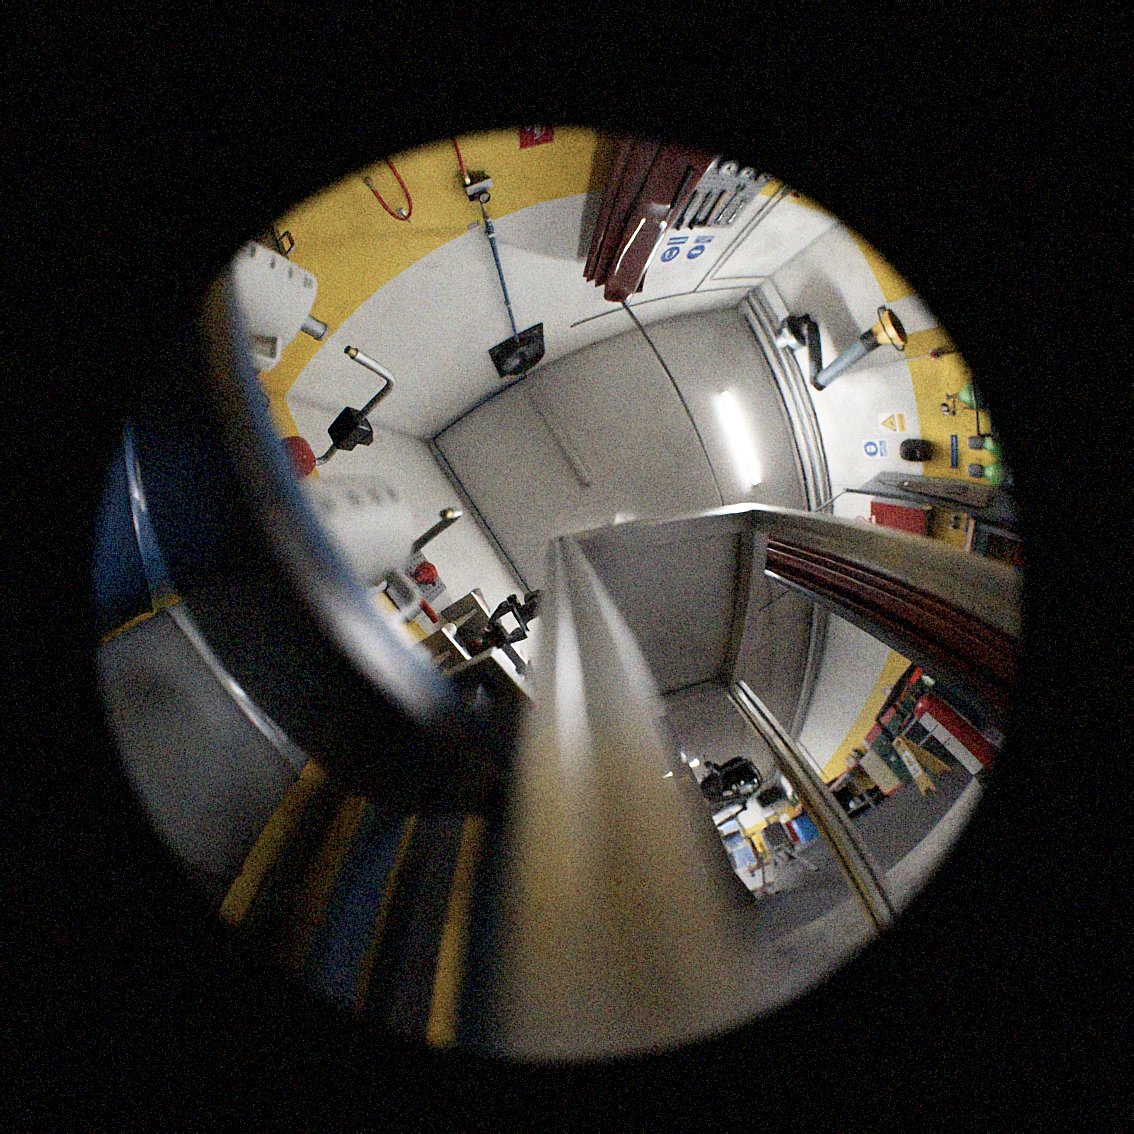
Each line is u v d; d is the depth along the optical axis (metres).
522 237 0.420
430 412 1.654
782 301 0.796
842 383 0.913
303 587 0.053
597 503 2.465
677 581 0.392
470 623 1.307
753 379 1.739
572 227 0.403
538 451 2.232
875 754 1.371
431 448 2.159
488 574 2.174
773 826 2.576
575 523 2.553
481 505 2.449
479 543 2.318
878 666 1.656
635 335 1.660
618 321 1.430
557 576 0.184
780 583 1.120
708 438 2.122
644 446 2.203
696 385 1.869
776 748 0.290
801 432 1.736
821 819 0.151
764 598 2.973
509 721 0.488
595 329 1.481
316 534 0.063
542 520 2.535
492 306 0.846
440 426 1.990
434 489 1.875
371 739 0.083
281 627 0.058
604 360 1.811
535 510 2.489
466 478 2.321
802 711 3.820
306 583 0.054
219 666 0.122
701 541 0.362
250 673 0.072
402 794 0.113
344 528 0.120
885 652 1.518
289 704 0.079
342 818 0.275
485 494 2.402
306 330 0.207
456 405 1.796
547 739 0.058
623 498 2.441
